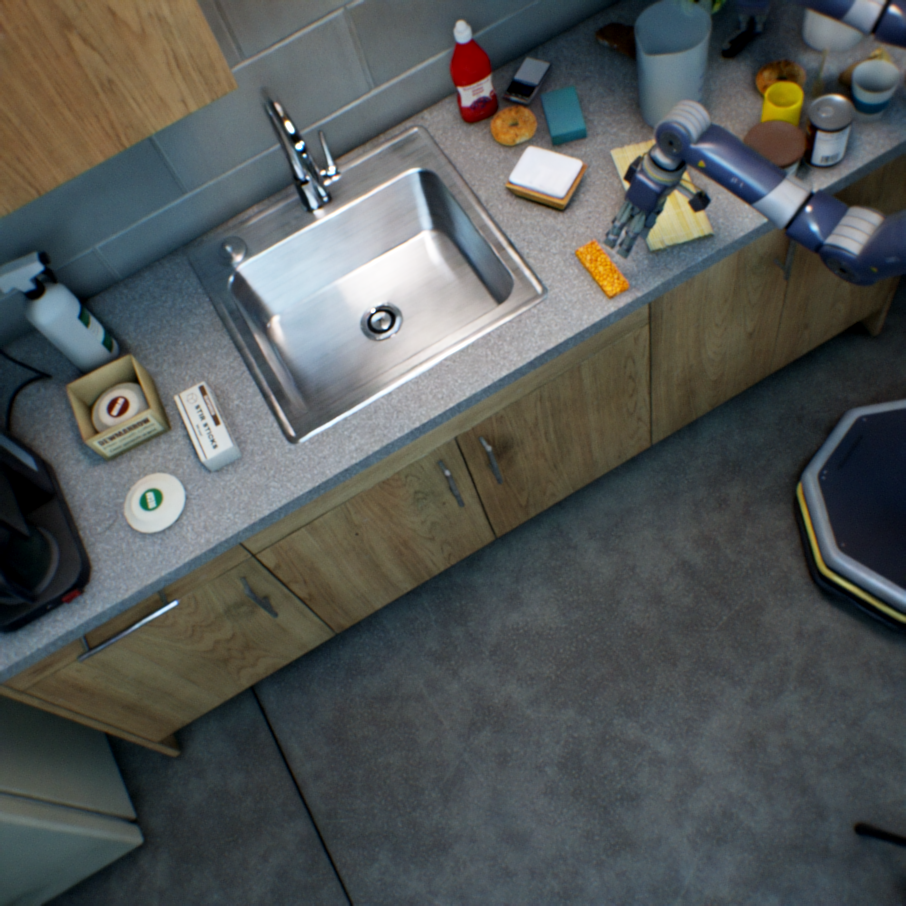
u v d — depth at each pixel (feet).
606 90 6.663
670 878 7.400
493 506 7.644
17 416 6.380
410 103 6.763
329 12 5.907
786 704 7.758
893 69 5.999
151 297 6.591
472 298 6.841
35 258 5.579
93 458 6.157
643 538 8.486
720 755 7.687
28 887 7.462
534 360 5.956
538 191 6.257
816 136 5.910
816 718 7.681
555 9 6.757
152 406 5.946
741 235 6.036
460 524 7.599
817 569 7.815
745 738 7.707
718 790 7.589
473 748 8.015
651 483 8.674
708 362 7.553
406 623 8.528
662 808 7.603
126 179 6.108
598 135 6.522
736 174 4.914
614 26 6.814
